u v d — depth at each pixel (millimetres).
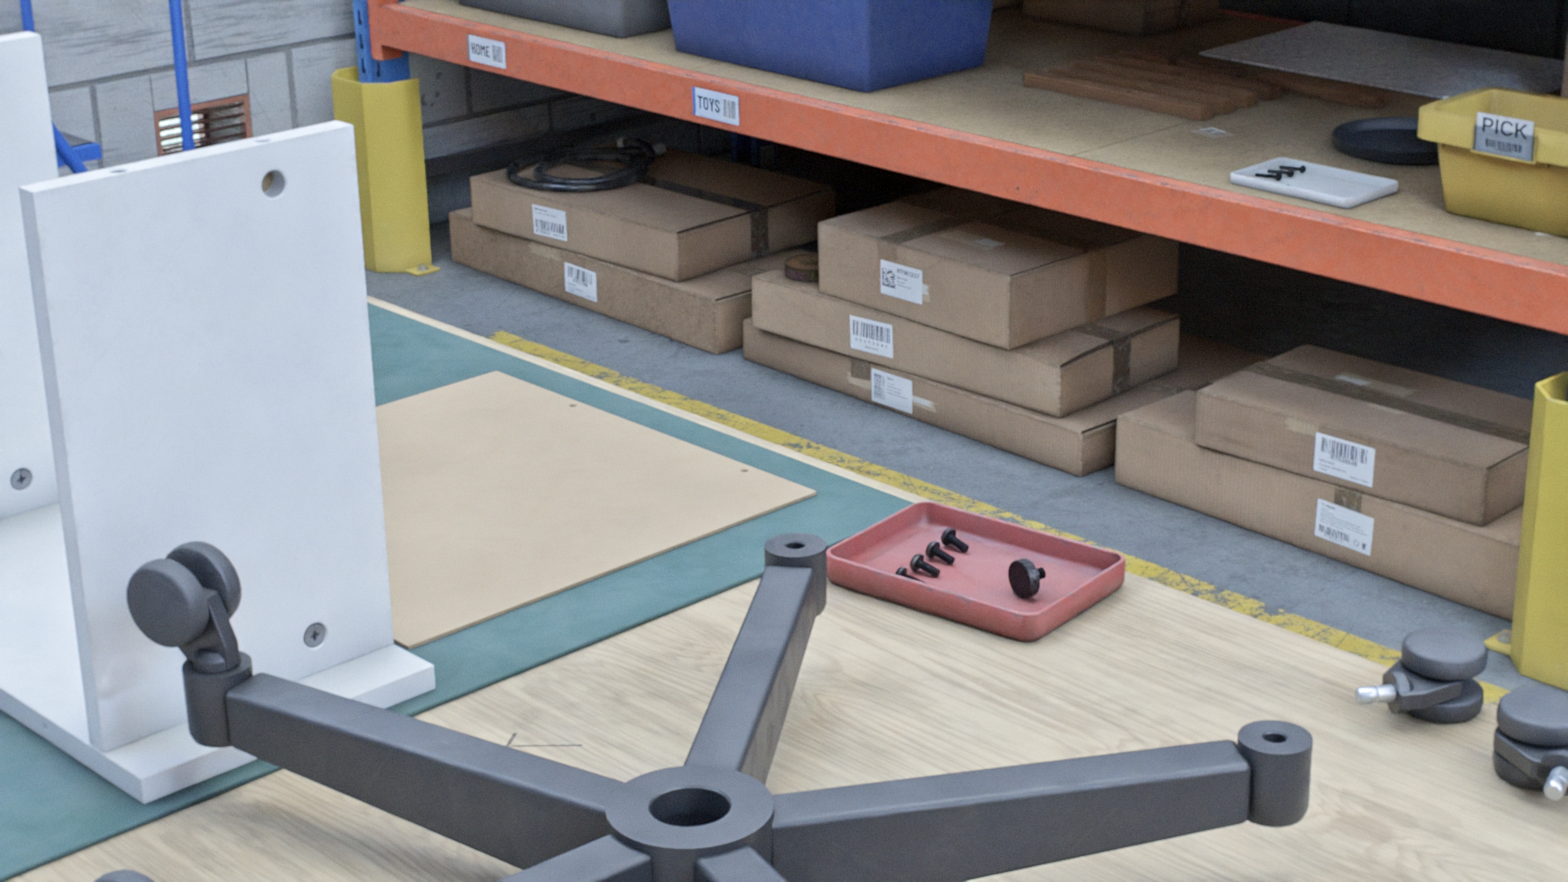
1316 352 4052
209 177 1385
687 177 5123
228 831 1386
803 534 1537
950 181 4052
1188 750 1286
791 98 4290
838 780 1428
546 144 5539
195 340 1404
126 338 1374
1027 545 1713
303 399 1465
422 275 5231
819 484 1837
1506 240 3439
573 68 4686
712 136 6102
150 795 1409
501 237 5159
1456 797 1401
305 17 5220
